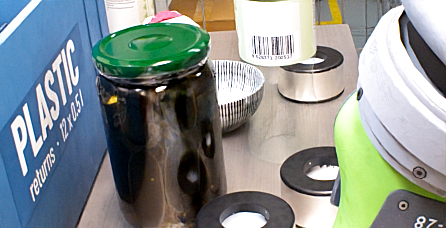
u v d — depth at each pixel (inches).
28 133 17.95
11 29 17.37
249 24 22.25
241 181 23.56
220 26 74.93
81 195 22.33
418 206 8.03
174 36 19.76
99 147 24.86
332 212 20.14
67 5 21.90
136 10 32.61
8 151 16.54
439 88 7.15
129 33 20.33
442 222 8.13
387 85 7.23
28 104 18.07
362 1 145.58
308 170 21.67
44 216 18.77
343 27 35.75
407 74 7.15
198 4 79.82
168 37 19.69
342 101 28.24
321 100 28.17
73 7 22.55
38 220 18.28
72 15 22.40
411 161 7.36
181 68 18.38
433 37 6.84
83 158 22.82
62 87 21.00
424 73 7.25
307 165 21.57
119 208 22.69
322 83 27.85
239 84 28.55
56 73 20.50
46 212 18.95
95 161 24.23
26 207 17.46
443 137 6.86
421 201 8.01
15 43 17.38
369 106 7.70
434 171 7.27
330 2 146.54
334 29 35.60
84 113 23.24
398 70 7.24
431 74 7.04
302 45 22.44
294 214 19.17
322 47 29.60
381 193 8.13
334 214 20.17
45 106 19.39
